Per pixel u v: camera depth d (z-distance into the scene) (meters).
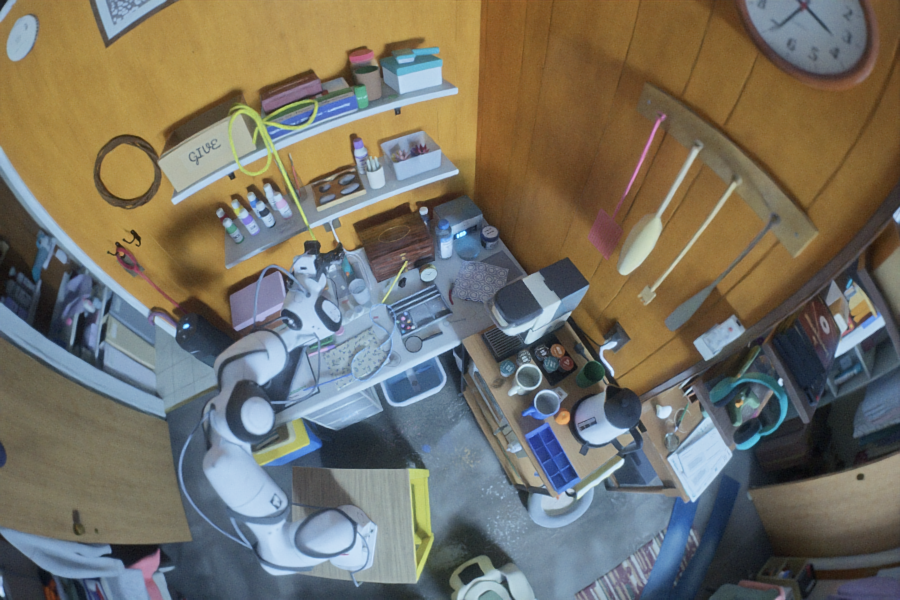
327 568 0.747
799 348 0.388
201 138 0.542
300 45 0.629
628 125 0.565
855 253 0.212
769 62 0.224
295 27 0.578
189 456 1.521
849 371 0.867
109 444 0.968
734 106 0.330
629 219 0.697
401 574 0.753
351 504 0.865
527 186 1.050
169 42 0.401
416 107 0.981
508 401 0.992
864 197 0.169
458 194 1.440
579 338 1.094
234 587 1.119
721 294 0.520
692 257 0.563
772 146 0.299
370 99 0.735
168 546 1.160
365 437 1.668
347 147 0.985
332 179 1.014
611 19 0.436
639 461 1.235
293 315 0.744
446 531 1.413
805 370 0.377
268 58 0.611
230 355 0.540
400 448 1.641
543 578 1.255
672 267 0.586
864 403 0.709
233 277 1.144
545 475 0.868
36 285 0.798
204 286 1.084
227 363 0.522
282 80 0.686
